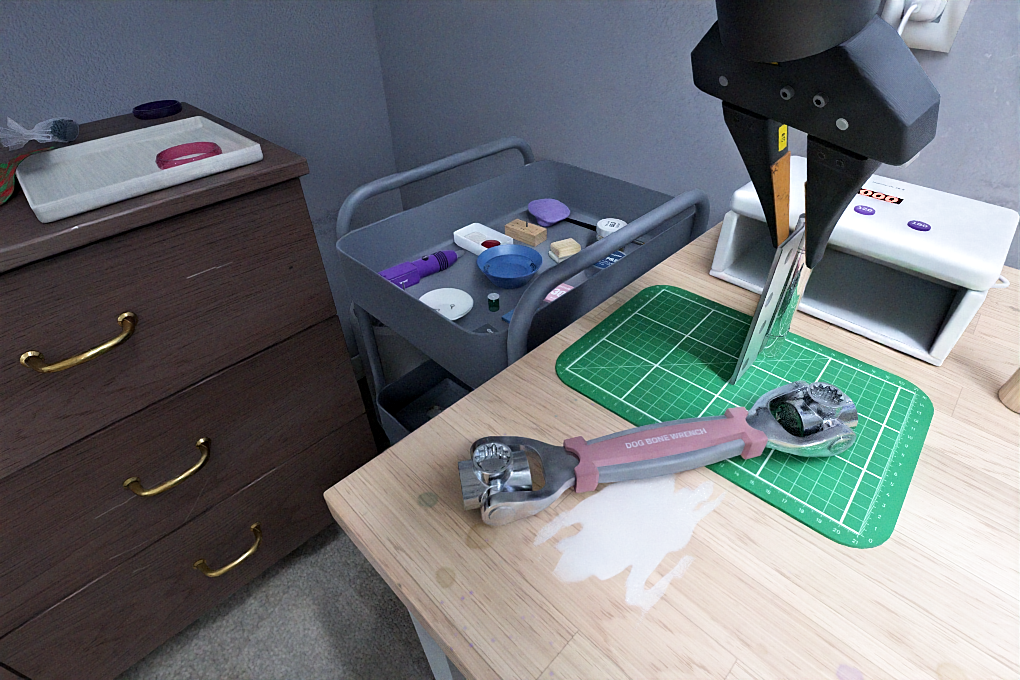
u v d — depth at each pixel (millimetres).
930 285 459
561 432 342
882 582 256
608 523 287
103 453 605
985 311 440
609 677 226
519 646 238
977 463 312
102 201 511
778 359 392
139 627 754
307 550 1079
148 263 552
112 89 812
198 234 577
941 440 327
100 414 584
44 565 609
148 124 770
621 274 598
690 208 703
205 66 893
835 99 208
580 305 560
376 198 1277
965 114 480
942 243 356
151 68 837
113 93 816
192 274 592
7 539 564
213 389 676
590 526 286
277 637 940
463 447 334
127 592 713
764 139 271
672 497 300
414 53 1027
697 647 235
